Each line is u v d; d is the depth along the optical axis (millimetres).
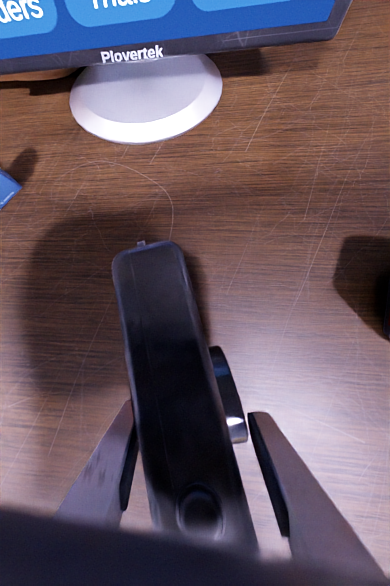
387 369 121
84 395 138
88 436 132
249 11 125
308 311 134
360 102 165
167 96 175
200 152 172
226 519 66
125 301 87
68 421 135
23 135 201
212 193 162
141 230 162
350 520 108
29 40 144
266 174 160
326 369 125
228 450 71
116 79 185
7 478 131
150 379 79
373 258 137
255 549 64
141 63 186
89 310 151
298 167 159
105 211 170
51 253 166
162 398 77
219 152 170
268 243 147
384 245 138
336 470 113
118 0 125
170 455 72
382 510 107
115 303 150
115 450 76
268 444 76
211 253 151
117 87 183
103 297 152
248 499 115
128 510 120
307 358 127
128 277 90
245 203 157
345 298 133
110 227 166
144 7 127
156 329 83
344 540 51
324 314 132
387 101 163
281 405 123
